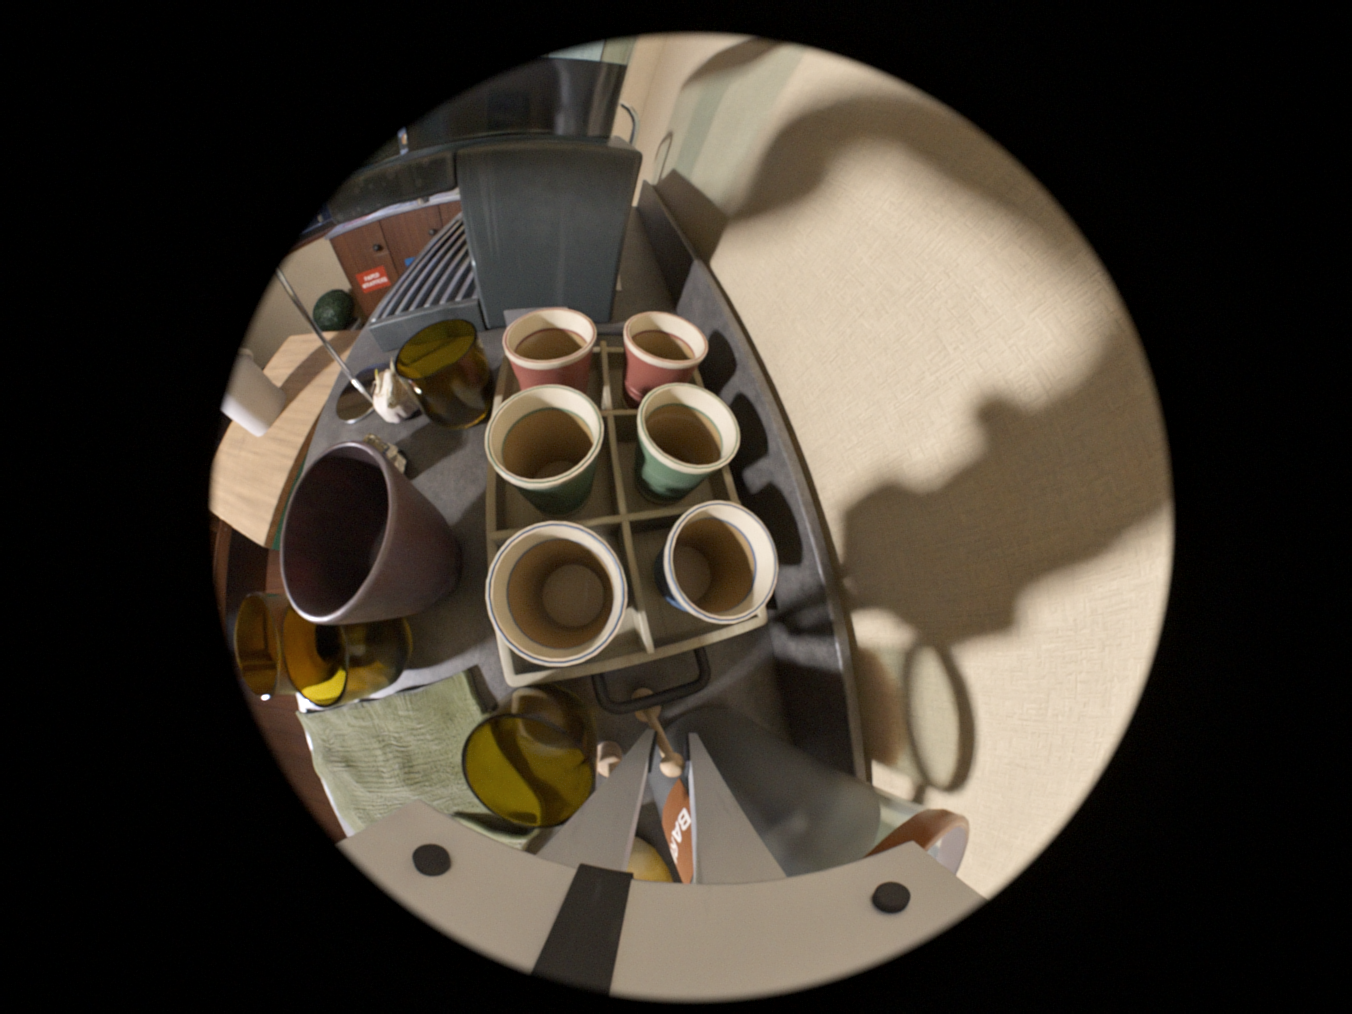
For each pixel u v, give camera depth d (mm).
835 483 196
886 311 122
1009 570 83
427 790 96
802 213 144
